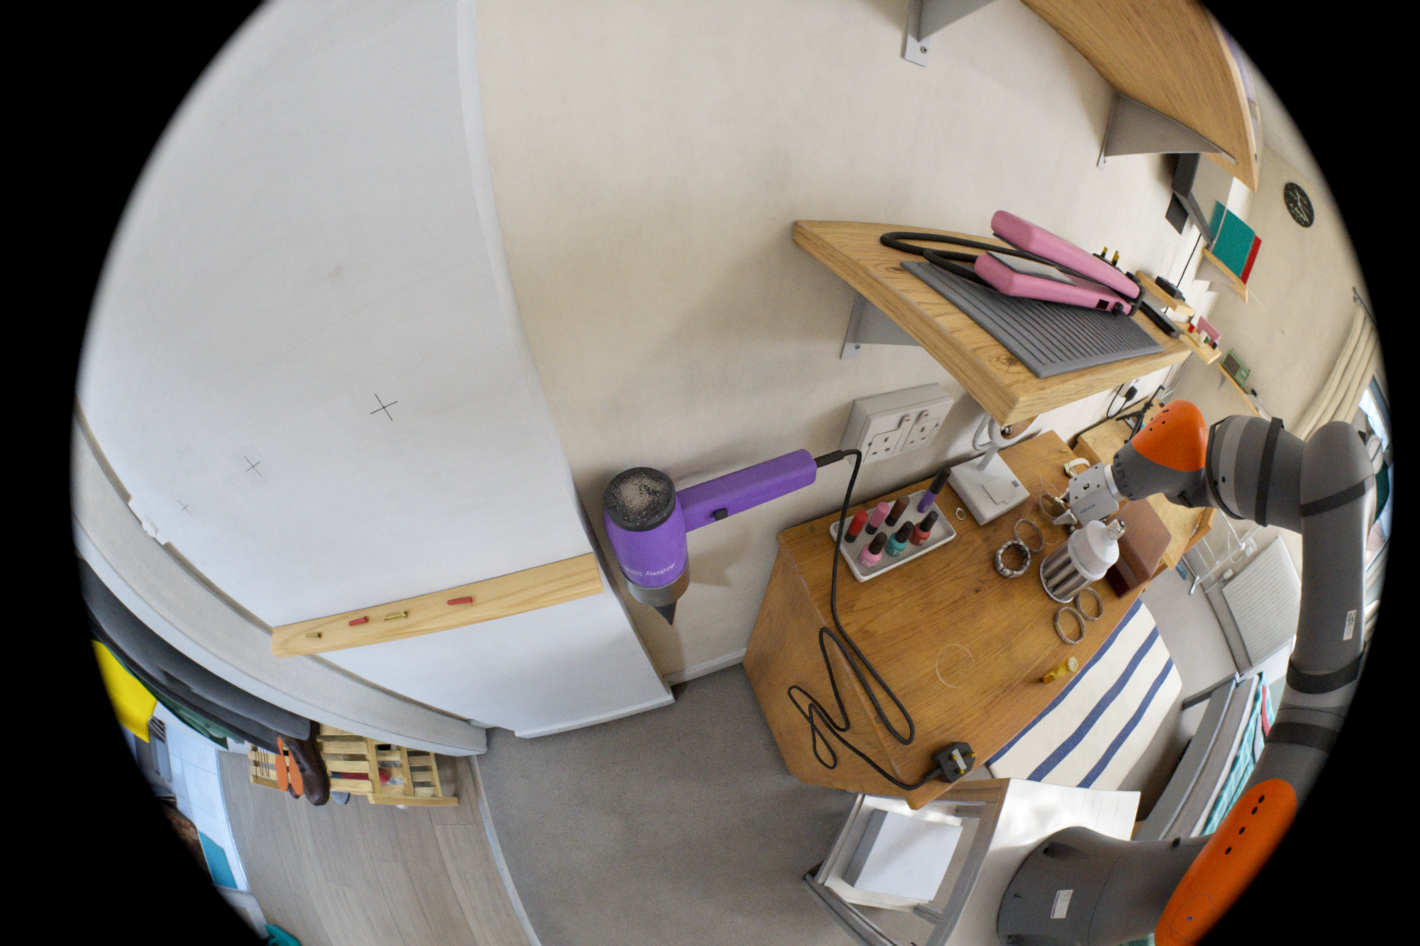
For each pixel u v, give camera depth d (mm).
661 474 389
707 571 675
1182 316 820
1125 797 312
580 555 400
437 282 166
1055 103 212
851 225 280
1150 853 129
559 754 1030
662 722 1138
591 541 412
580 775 996
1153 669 1120
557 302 262
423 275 159
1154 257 476
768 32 157
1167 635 1222
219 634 214
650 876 802
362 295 146
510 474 286
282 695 321
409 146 107
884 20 154
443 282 167
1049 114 224
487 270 175
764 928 693
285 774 413
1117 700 1070
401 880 559
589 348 302
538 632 502
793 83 191
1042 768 959
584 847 839
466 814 826
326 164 85
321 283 126
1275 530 784
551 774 983
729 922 707
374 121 86
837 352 405
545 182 196
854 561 584
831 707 598
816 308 353
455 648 461
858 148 241
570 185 204
